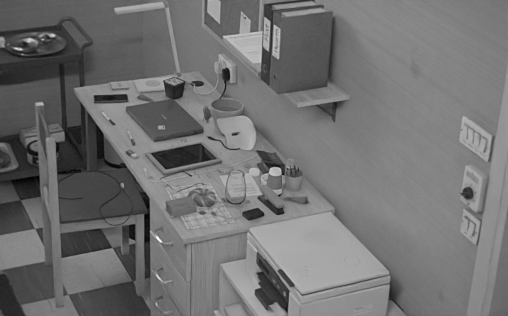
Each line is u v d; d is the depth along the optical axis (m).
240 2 4.539
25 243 5.082
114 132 4.502
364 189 3.812
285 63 3.727
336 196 4.026
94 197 4.604
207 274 3.908
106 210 4.511
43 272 4.872
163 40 5.588
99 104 4.743
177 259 3.935
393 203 3.637
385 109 3.584
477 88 3.081
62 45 5.389
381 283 3.538
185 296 3.918
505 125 2.965
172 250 3.974
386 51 3.517
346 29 3.744
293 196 4.078
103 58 5.854
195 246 3.827
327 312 3.493
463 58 3.121
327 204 4.034
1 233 5.153
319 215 3.842
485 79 3.038
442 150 3.303
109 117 4.629
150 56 5.834
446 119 3.255
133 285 4.809
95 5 5.695
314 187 4.191
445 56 3.205
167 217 3.902
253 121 4.650
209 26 4.916
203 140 4.469
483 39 3.016
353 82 3.759
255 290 3.666
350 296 3.504
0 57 5.225
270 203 4.007
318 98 3.759
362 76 3.693
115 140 4.436
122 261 4.979
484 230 3.141
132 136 4.475
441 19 3.193
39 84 5.764
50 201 4.383
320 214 3.848
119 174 4.797
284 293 3.524
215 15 4.823
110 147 5.741
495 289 3.170
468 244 3.254
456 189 3.266
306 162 4.221
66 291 4.747
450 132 3.246
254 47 4.163
